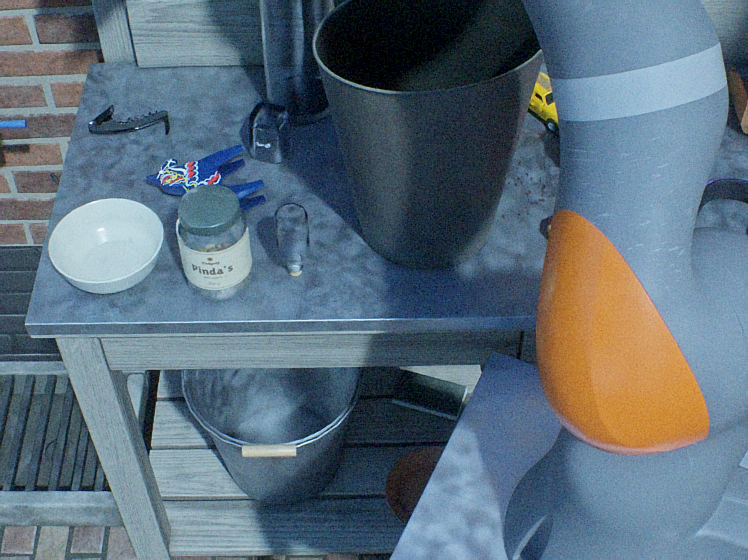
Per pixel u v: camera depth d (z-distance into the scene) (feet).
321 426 6.359
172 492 6.110
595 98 2.657
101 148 4.895
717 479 3.226
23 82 5.650
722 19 5.134
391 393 6.574
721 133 2.721
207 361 4.571
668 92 2.601
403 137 3.815
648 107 2.612
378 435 6.375
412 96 3.654
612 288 2.697
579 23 2.575
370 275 4.403
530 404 4.274
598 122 2.674
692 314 2.702
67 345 4.442
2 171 6.122
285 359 4.573
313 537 5.935
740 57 5.307
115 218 4.495
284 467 5.628
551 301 2.839
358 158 4.008
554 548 3.574
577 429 2.866
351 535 5.945
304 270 4.418
